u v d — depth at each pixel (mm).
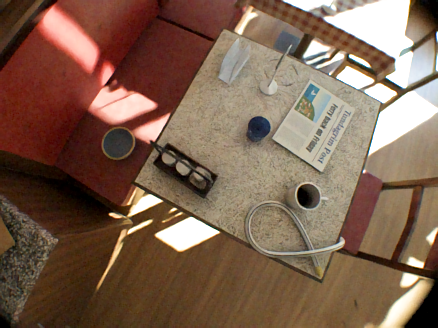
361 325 1259
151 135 1094
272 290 1331
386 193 1462
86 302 1182
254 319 1291
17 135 764
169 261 1378
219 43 885
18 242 560
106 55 999
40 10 674
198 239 1408
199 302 1319
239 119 809
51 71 782
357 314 1279
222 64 797
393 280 1322
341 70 1298
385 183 1025
